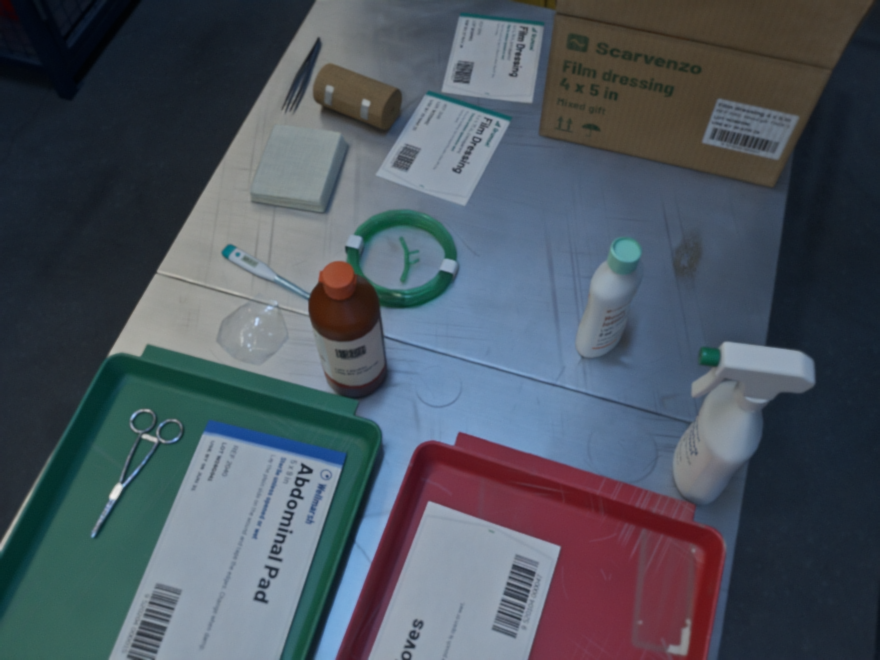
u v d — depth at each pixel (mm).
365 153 1087
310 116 1120
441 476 865
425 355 940
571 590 807
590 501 835
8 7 2297
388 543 814
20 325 1982
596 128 1059
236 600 795
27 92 2363
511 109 1124
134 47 2450
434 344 946
